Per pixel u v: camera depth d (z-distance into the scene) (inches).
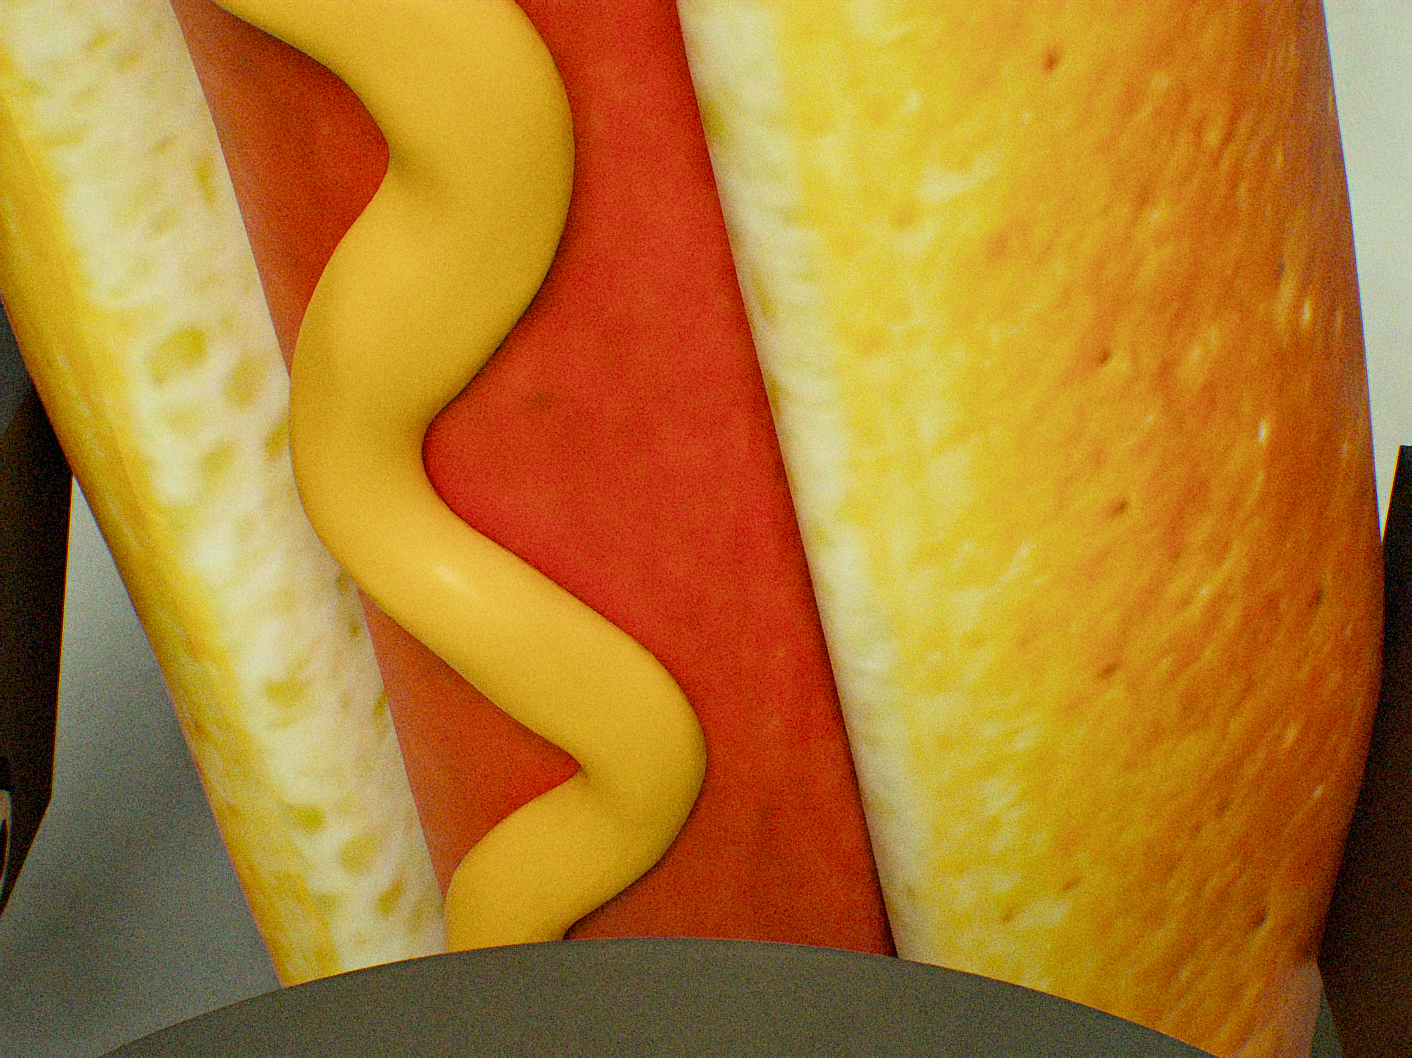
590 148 5.75
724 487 6.24
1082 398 6.04
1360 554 6.89
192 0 5.67
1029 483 6.08
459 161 5.45
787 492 6.38
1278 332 6.36
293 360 5.91
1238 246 6.16
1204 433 6.27
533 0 5.52
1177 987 7.08
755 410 6.24
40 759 7.34
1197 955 7.07
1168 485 6.27
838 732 6.68
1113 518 6.22
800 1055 3.33
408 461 5.97
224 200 6.20
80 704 10.75
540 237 5.62
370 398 5.80
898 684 6.25
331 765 6.84
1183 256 6.05
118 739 10.73
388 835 7.03
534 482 6.07
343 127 5.64
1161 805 6.71
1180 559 6.38
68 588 10.85
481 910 6.54
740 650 6.40
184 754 10.72
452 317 5.68
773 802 6.60
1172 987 7.07
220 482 6.42
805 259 5.69
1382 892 7.00
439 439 6.03
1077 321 5.94
